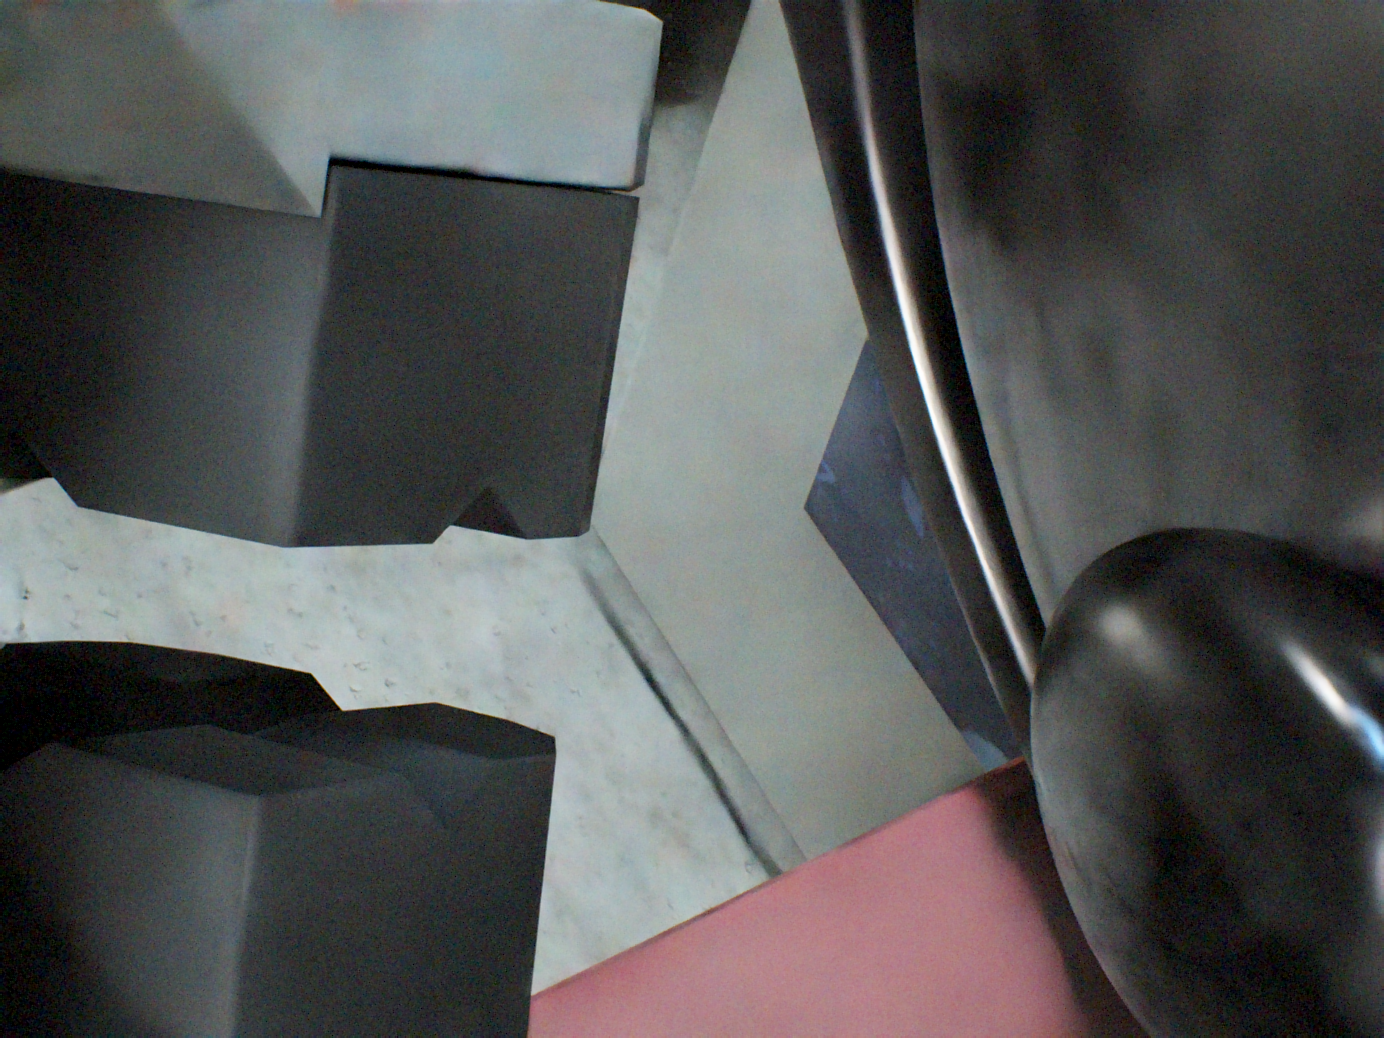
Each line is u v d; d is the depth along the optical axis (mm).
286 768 92
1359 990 235
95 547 655
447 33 90
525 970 100
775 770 636
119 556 654
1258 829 237
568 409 98
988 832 433
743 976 418
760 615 617
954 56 322
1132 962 256
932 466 385
